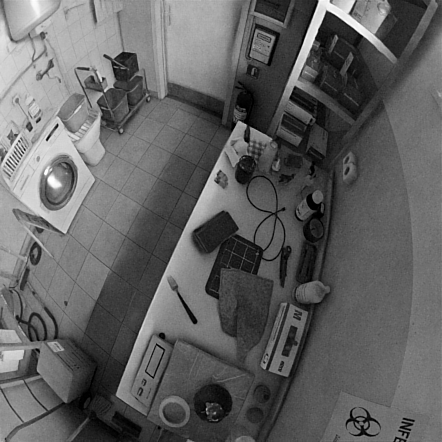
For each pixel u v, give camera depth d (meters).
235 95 1.773
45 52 0.732
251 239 0.781
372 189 0.541
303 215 0.790
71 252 1.445
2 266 0.962
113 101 1.856
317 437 0.300
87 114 1.361
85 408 0.930
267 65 1.367
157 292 0.663
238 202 0.826
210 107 2.162
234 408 0.505
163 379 0.511
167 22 1.362
